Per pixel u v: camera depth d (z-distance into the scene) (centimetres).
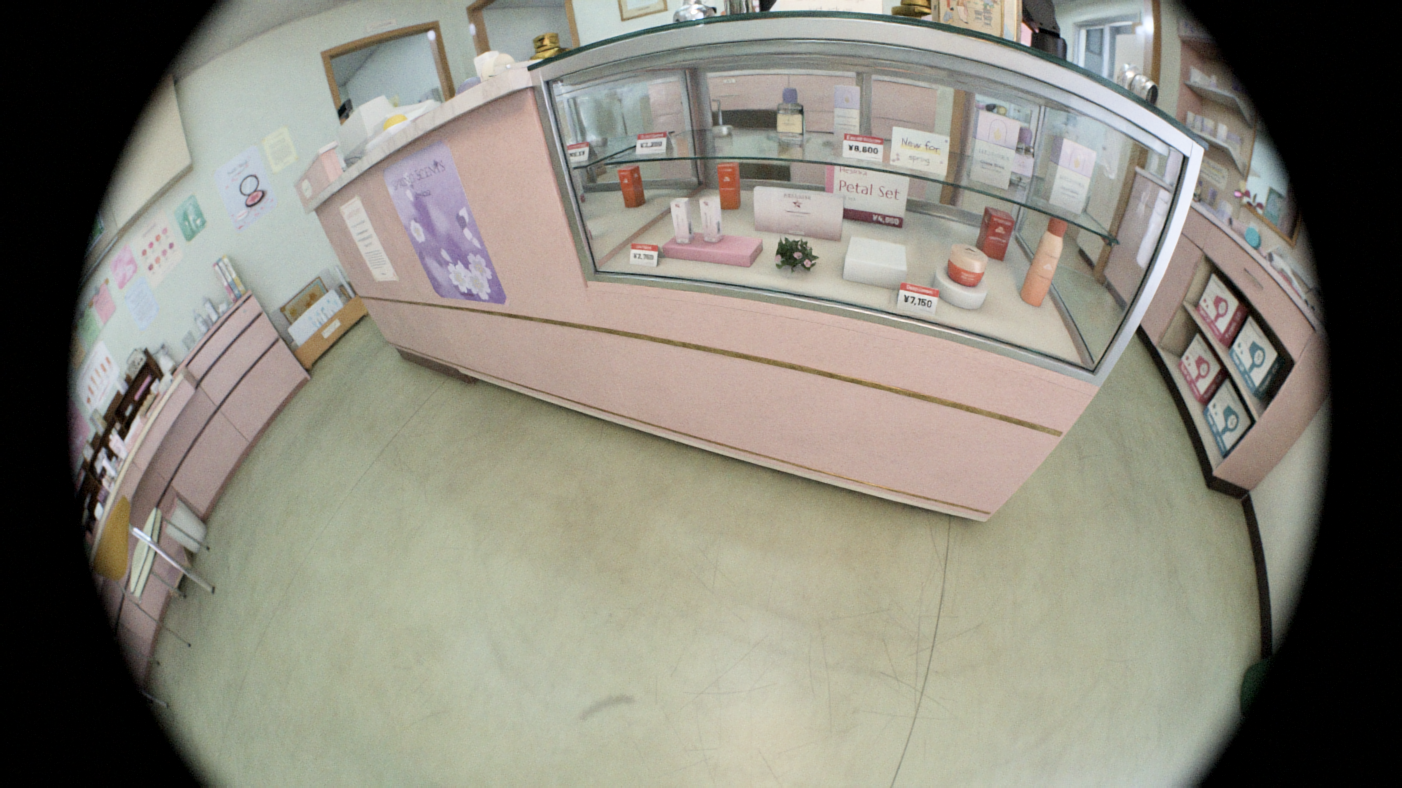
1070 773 26.9
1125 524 62.2
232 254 102.9
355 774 37.1
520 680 63.3
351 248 98.4
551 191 54.2
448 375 139.0
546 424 114.6
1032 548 68.0
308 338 167.7
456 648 67.5
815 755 49.4
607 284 65.4
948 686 53.0
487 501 96.6
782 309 54.9
